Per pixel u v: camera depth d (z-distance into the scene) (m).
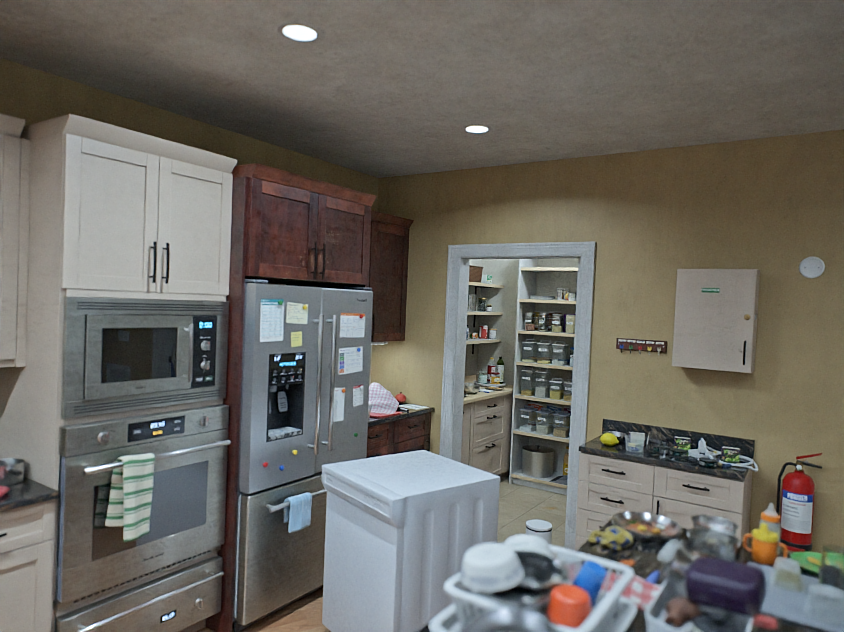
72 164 2.354
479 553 1.460
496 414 5.623
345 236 3.521
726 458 3.280
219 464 2.945
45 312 2.418
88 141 2.400
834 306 3.185
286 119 3.388
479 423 5.370
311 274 3.296
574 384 3.968
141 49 2.501
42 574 2.341
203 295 2.875
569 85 2.694
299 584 3.273
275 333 3.038
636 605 1.616
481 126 3.353
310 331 3.243
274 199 3.063
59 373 2.372
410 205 4.705
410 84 2.762
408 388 4.715
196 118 3.447
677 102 2.856
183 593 2.824
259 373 2.966
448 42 2.304
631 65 2.449
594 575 1.455
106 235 2.485
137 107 3.187
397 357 4.775
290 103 3.107
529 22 2.116
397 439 4.237
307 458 3.274
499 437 5.699
